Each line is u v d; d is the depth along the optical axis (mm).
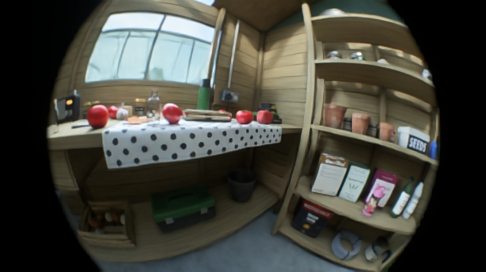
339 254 308
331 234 533
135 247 234
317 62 458
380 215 227
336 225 595
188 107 798
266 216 941
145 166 645
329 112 519
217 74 884
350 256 239
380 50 265
